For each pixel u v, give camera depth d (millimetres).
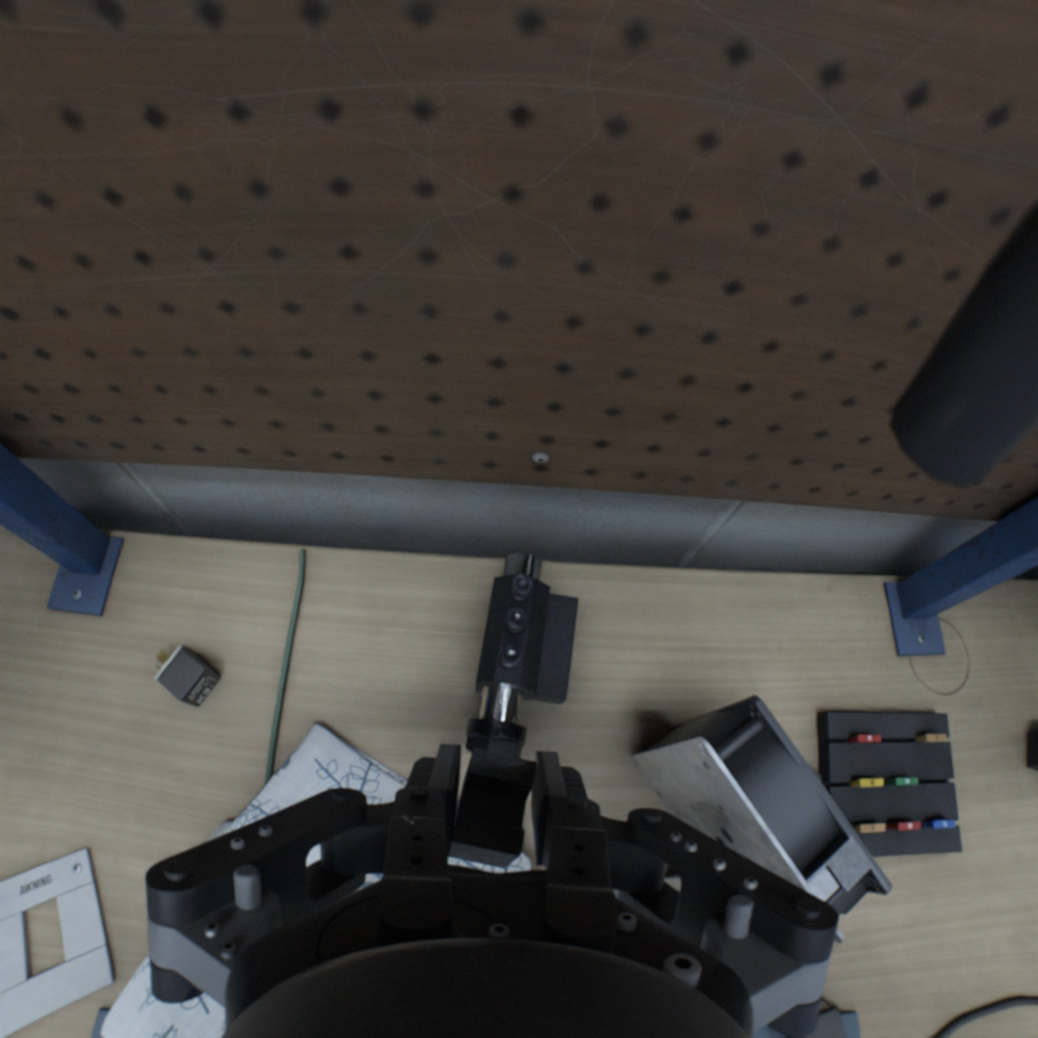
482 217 165
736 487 305
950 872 325
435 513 400
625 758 354
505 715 328
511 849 153
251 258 176
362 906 91
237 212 159
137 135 132
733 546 436
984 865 328
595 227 167
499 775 167
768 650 394
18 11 105
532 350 218
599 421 257
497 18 111
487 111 133
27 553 375
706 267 178
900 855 330
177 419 259
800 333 201
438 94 129
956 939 306
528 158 146
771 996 81
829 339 202
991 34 105
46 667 340
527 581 338
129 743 326
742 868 108
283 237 169
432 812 130
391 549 459
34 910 273
